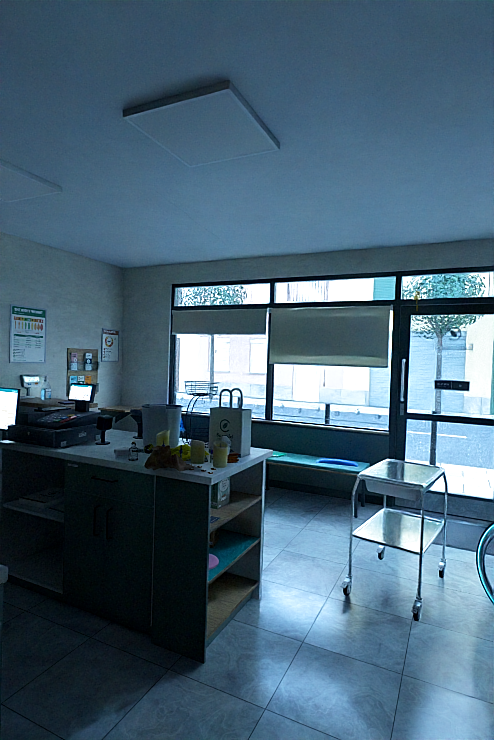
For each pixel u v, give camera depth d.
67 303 5.186
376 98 1.995
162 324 5.756
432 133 2.279
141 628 2.344
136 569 2.269
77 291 5.314
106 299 5.755
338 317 4.698
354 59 1.743
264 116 2.171
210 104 2.022
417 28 1.573
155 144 2.492
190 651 2.149
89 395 2.880
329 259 4.775
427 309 4.380
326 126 2.245
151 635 2.253
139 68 1.840
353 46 1.672
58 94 2.042
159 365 5.782
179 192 3.204
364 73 1.825
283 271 5.010
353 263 4.662
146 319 5.870
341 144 2.424
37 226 4.177
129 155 2.639
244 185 3.037
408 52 1.695
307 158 2.604
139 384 5.931
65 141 2.491
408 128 2.239
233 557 2.406
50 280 4.958
